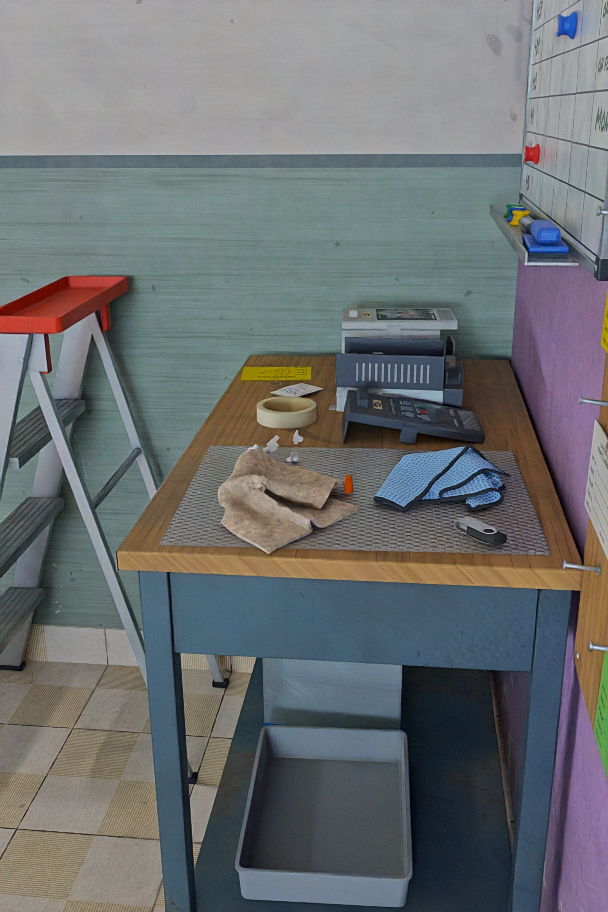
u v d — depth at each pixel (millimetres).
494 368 1774
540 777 1104
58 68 1805
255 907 1302
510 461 1306
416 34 1715
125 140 1838
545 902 1268
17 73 1817
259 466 1227
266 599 1068
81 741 1992
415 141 1779
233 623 1084
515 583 1009
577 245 1095
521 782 1122
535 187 1492
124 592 1738
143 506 2114
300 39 1740
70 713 2085
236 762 1592
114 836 1730
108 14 1762
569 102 1184
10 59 1809
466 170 1787
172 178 1854
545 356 1424
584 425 1093
